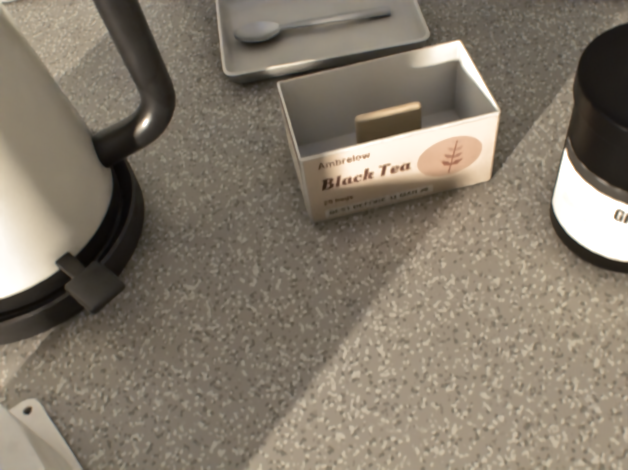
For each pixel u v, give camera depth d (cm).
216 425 39.8
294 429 39.2
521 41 56.8
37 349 44.0
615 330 40.9
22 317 42.8
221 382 41.4
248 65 57.9
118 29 39.1
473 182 48.2
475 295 43.2
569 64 54.7
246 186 50.4
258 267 46.1
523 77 54.3
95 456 39.4
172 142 53.8
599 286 42.7
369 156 43.7
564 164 41.2
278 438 39.0
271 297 44.6
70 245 43.2
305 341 42.4
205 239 47.9
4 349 44.2
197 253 47.2
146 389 41.6
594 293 42.5
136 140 45.4
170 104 44.4
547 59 55.3
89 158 44.0
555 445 37.3
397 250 45.8
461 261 44.8
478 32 58.0
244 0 62.7
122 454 39.3
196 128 54.5
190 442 39.4
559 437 37.5
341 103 49.7
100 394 41.7
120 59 60.6
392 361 41.1
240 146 52.9
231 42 59.7
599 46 37.8
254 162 51.7
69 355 43.5
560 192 42.6
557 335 41.1
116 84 58.6
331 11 61.2
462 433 38.1
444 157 45.4
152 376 42.1
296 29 60.2
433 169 46.1
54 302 43.2
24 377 42.9
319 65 56.3
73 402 41.5
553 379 39.5
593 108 35.3
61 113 41.4
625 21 57.0
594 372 39.5
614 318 41.3
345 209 47.2
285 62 57.7
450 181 47.5
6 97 36.6
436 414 38.9
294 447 38.6
